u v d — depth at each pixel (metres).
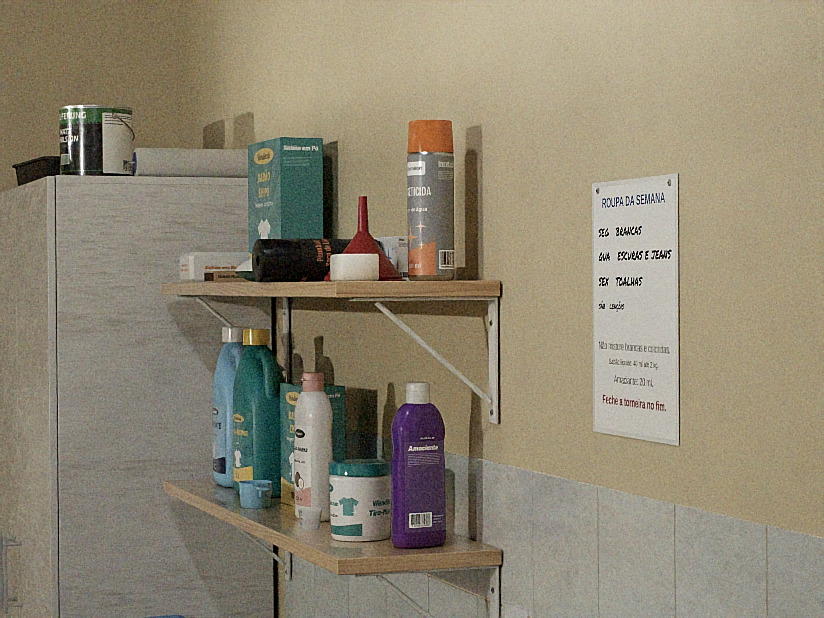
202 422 3.591
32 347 3.677
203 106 4.194
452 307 2.753
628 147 2.206
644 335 2.167
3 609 3.839
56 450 3.496
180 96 4.408
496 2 2.582
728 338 1.989
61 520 3.499
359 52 3.148
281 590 3.636
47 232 3.486
